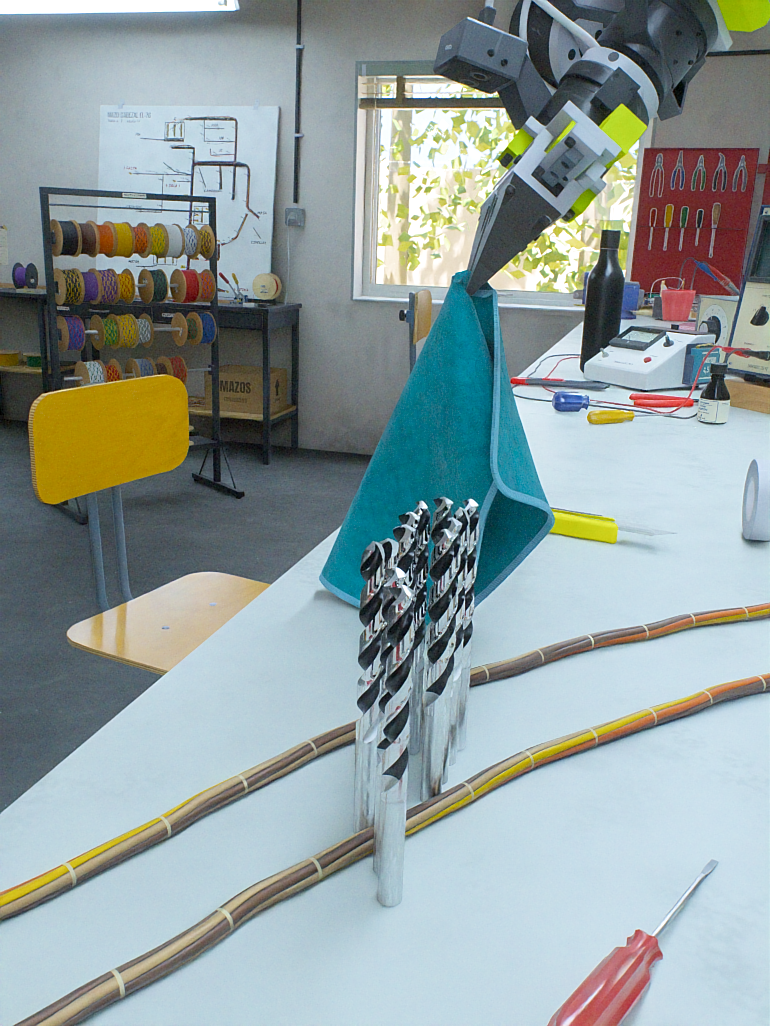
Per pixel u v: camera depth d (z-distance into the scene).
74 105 5.202
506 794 0.464
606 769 0.489
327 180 4.929
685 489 1.044
